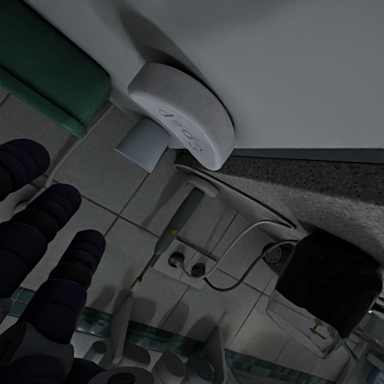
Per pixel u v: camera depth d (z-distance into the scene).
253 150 0.260
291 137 0.134
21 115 0.347
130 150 0.277
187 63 0.129
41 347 0.059
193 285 0.540
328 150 0.176
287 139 0.138
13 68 0.193
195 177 0.401
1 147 0.068
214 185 0.399
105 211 0.429
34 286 0.403
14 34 0.190
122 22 0.131
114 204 0.433
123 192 0.436
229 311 0.622
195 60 0.122
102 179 0.415
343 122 0.099
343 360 0.973
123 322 0.429
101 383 0.060
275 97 0.110
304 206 0.204
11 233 0.067
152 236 0.480
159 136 0.289
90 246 0.091
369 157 0.146
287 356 0.787
